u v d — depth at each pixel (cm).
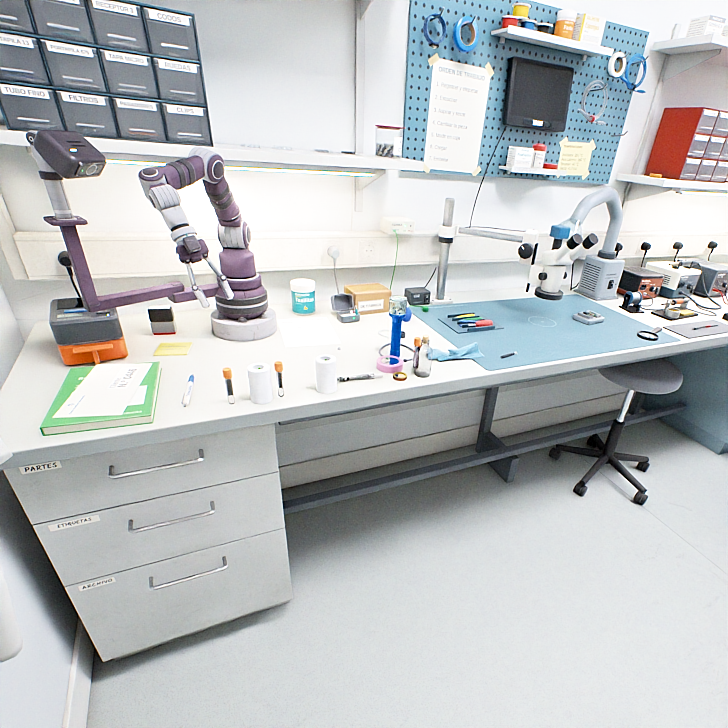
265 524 112.6
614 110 163.7
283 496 181.1
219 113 115.8
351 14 117.6
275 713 114.1
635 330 153.1
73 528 90.9
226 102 115.3
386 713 116.1
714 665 134.4
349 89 125.6
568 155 164.5
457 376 112.7
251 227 132.3
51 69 87.1
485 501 188.3
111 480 89.3
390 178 142.7
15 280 114.7
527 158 152.0
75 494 87.6
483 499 189.2
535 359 125.1
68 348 98.9
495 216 166.1
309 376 106.5
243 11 108.3
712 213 217.6
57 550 91.8
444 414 205.6
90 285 95.2
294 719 113.2
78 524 90.9
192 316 132.1
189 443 92.7
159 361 103.0
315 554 157.9
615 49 152.2
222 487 101.6
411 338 131.0
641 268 192.5
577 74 150.7
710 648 139.0
